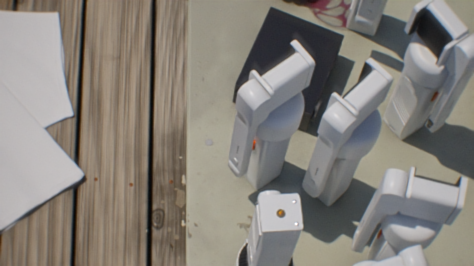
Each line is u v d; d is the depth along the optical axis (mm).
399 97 1360
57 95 2344
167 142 2332
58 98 2342
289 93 1192
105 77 2376
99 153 2312
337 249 1365
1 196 2253
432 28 1215
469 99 1453
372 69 1175
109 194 2280
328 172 1253
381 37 1477
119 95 2363
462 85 1259
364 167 1407
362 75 1197
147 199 2284
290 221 1100
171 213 2275
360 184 1398
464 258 1372
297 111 1213
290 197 1109
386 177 1131
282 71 1159
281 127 1209
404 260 1100
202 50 1451
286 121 1208
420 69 1253
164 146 2328
